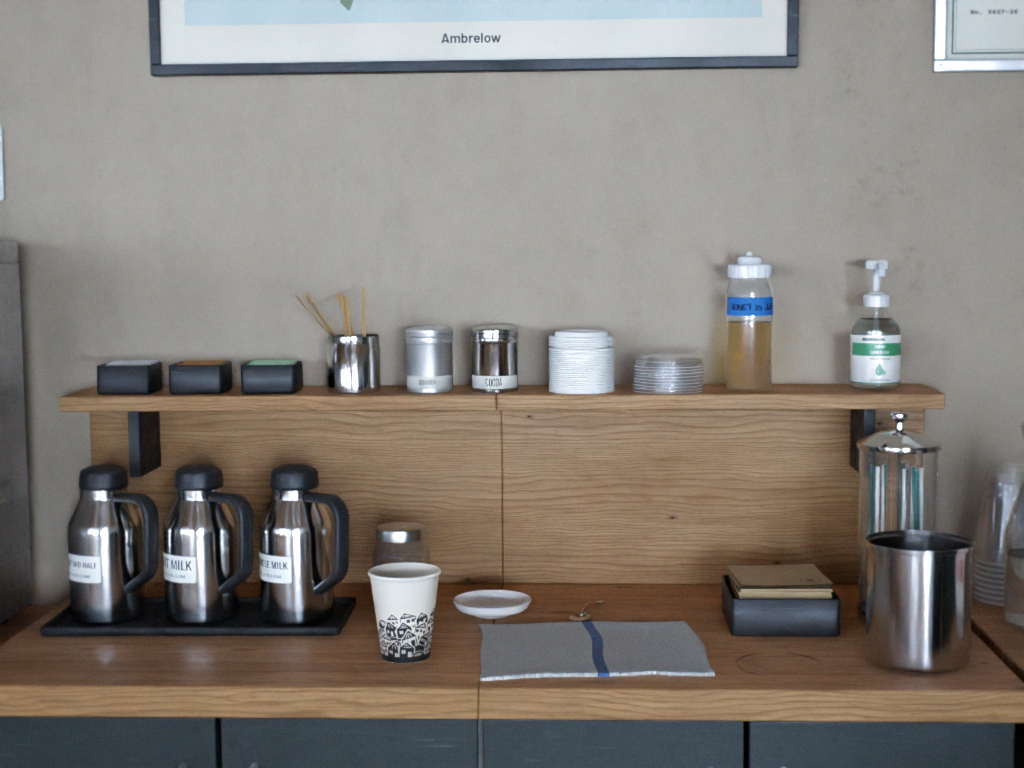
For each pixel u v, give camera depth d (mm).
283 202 2237
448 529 2248
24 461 2207
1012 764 1732
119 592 2016
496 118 2210
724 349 2228
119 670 1813
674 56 2173
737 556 2232
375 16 2186
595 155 2209
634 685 1735
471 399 2100
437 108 2213
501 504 2241
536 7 2175
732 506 2225
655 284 2224
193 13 2198
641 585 2233
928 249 2200
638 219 2215
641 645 1896
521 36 2180
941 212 2194
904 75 2177
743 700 1717
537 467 2232
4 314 2133
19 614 2252
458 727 1758
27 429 2289
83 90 2234
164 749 1777
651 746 1749
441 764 1763
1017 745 1842
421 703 1734
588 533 2239
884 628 1783
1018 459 2225
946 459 2230
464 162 2219
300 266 2245
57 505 2298
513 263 2230
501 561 2249
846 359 2222
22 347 2276
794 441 2211
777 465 2216
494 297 2236
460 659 1848
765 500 2222
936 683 1733
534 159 2213
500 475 2236
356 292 2245
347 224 2236
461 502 2243
